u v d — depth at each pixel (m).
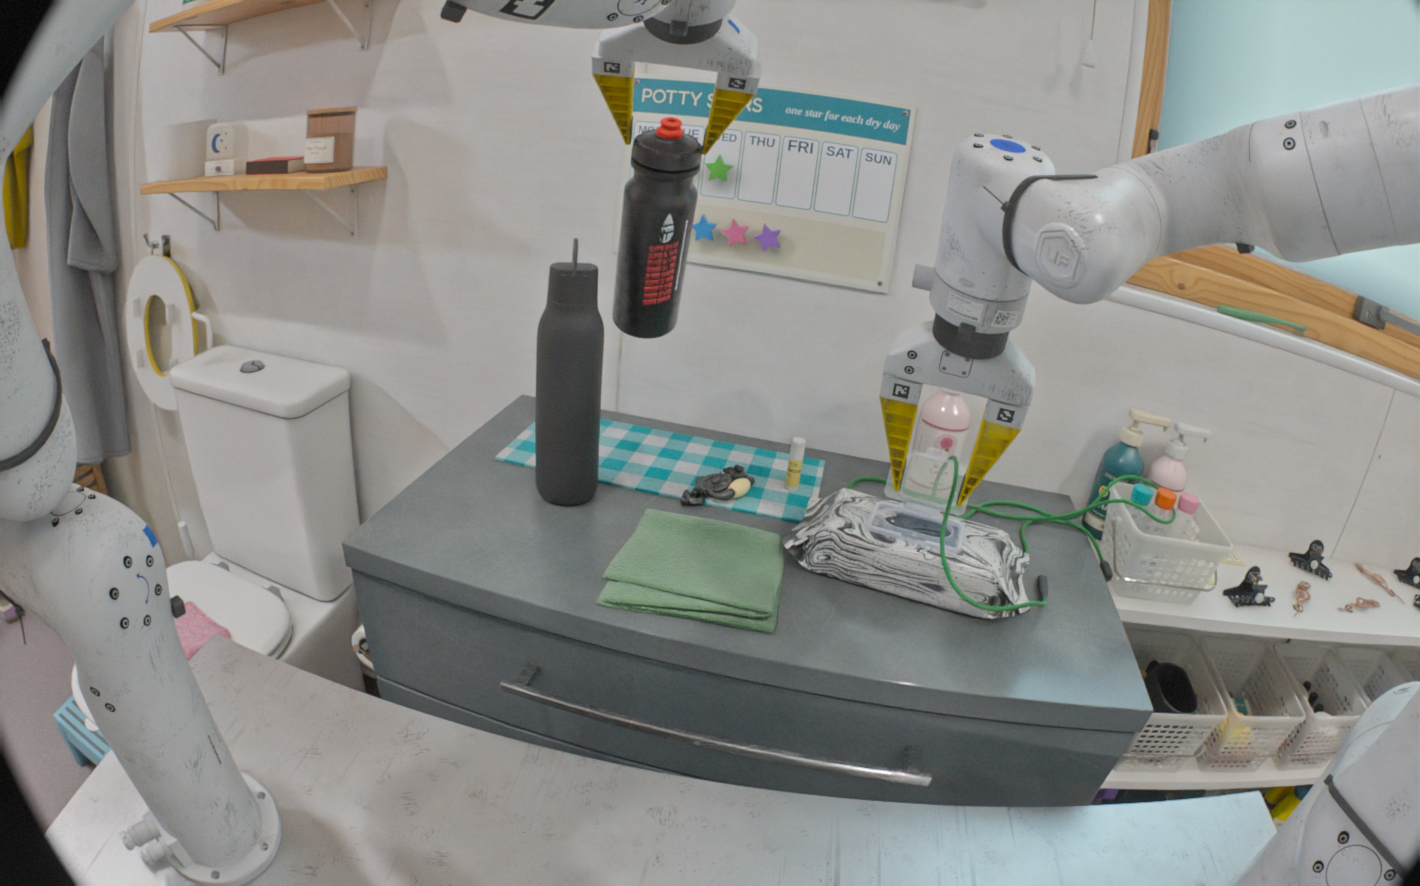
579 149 0.894
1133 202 0.400
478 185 0.936
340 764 0.507
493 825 0.492
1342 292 0.846
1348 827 0.204
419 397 1.086
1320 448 0.831
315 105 0.928
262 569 1.115
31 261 1.226
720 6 0.441
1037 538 0.822
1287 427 0.834
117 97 0.984
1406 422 0.774
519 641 0.644
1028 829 0.533
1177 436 0.880
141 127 1.001
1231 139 0.332
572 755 0.578
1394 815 0.180
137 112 0.989
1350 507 0.848
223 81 0.936
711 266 0.923
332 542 1.094
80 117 0.893
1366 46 0.686
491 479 0.806
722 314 0.945
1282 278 0.870
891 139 0.816
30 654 1.092
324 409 1.021
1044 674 0.593
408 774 0.518
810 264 0.894
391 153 0.939
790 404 0.974
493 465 0.836
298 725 0.531
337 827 0.446
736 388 0.980
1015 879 0.482
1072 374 0.882
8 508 0.208
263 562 1.106
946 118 0.796
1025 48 0.741
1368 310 0.824
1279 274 0.869
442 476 0.795
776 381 0.965
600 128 0.878
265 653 0.916
